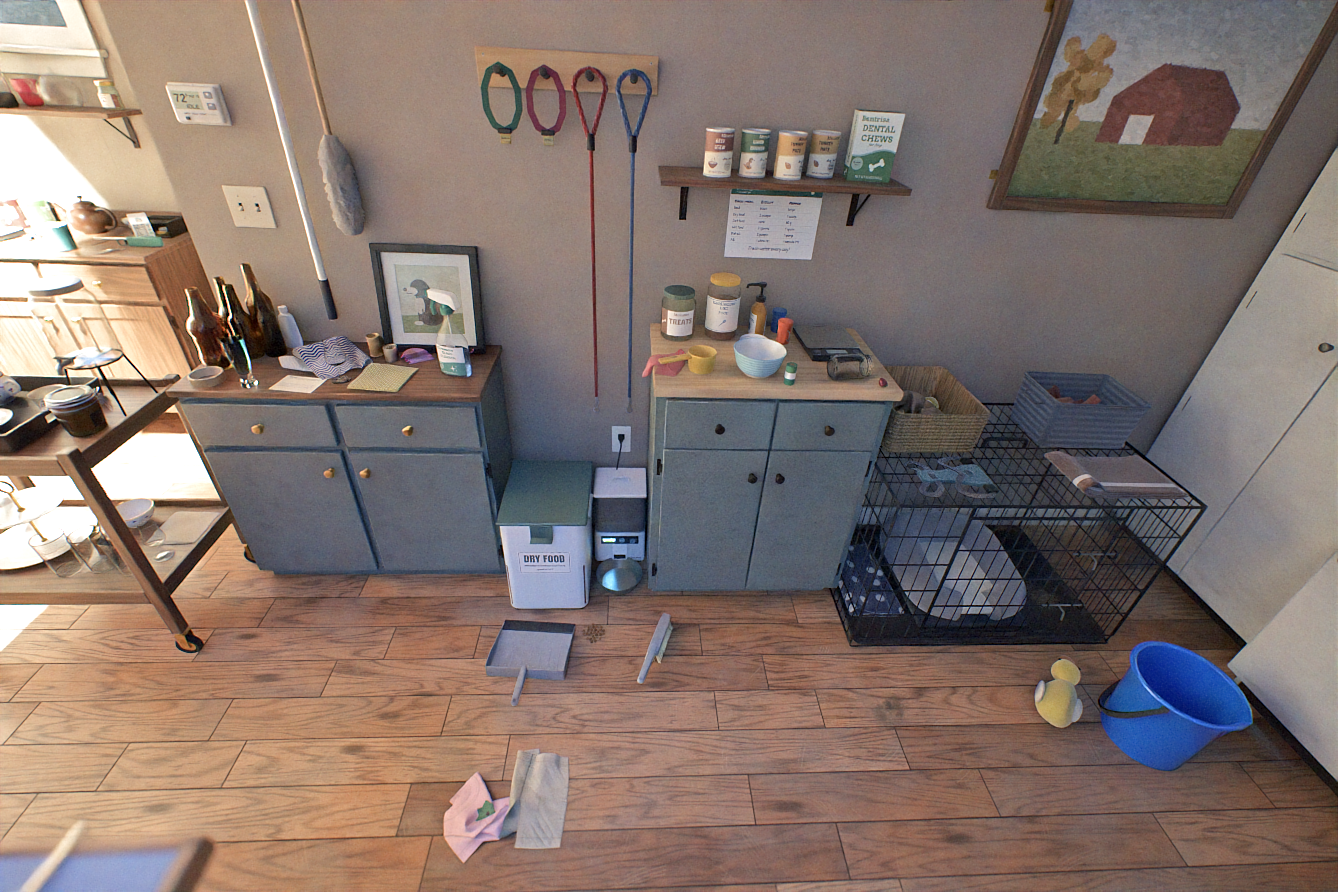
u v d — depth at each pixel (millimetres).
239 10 1453
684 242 1823
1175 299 2012
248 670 1810
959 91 1629
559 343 1992
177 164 1635
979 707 1825
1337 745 1571
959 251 1881
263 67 1484
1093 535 2526
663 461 1728
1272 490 1883
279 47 1499
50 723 1647
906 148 1703
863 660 1947
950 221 1827
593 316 1877
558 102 1596
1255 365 1939
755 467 1755
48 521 1909
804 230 1818
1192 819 1580
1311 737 1631
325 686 1779
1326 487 1738
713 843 1477
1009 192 1775
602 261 1843
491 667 1810
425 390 1705
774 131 1662
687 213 1775
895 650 1986
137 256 2302
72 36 2246
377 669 1834
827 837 1501
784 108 1631
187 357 2570
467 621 2001
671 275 1879
